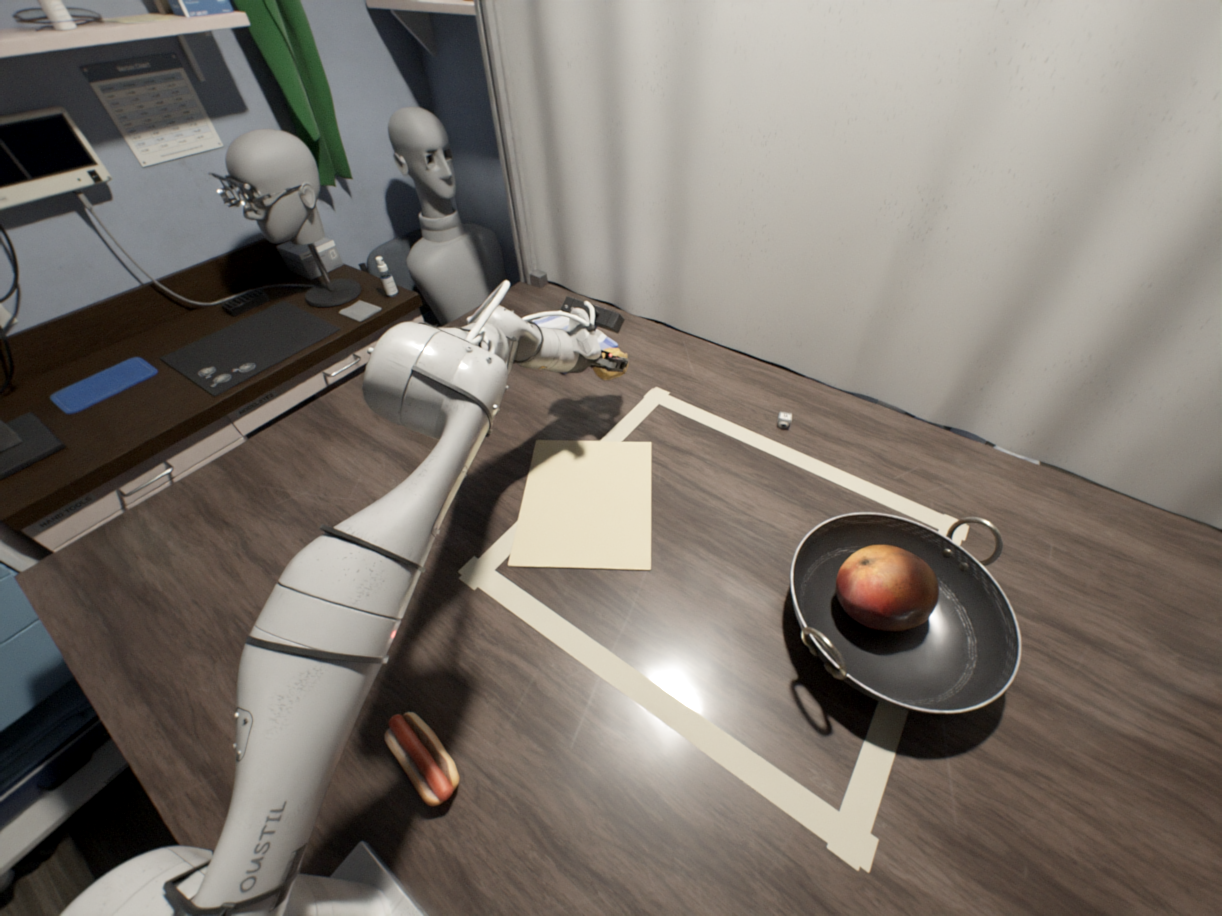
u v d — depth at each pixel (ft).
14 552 3.136
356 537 1.172
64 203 3.743
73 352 4.067
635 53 3.174
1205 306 2.384
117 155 3.871
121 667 2.384
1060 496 3.054
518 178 4.271
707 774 2.068
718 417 3.567
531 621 2.530
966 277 2.876
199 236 4.498
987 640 2.292
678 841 1.916
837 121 2.782
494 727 2.196
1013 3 2.156
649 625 2.512
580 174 3.976
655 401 3.691
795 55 2.724
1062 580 2.663
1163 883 1.815
